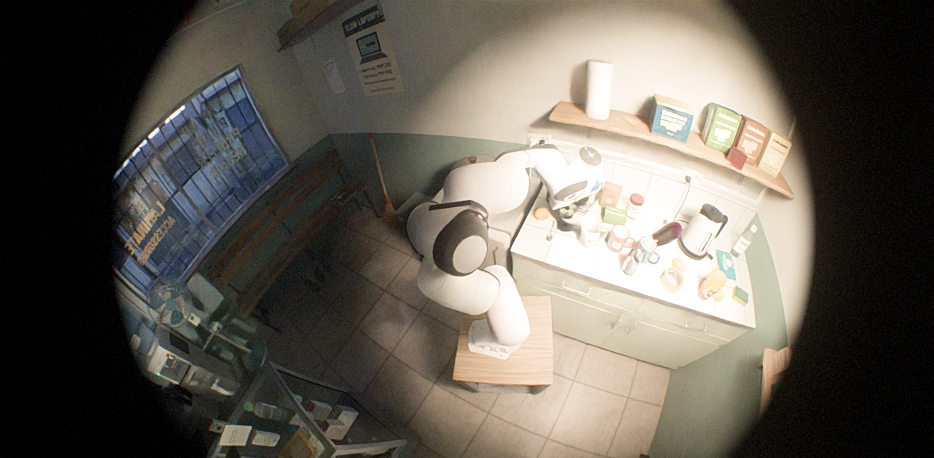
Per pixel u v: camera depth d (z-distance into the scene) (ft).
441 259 1.270
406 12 3.013
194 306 3.964
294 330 5.849
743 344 1.617
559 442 3.219
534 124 3.655
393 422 3.604
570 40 2.371
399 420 4.011
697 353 2.528
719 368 1.940
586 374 4.033
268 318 6.249
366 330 5.635
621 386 3.631
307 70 5.203
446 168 5.557
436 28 3.086
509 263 3.908
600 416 3.353
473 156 3.778
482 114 4.019
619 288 2.621
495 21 2.636
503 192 1.504
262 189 5.661
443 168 5.610
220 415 3.667
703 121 1.988
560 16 2.178
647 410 3.084
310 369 4.968
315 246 7.815
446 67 3.608
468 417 3.925
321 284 6.923
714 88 1.600
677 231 2.541
